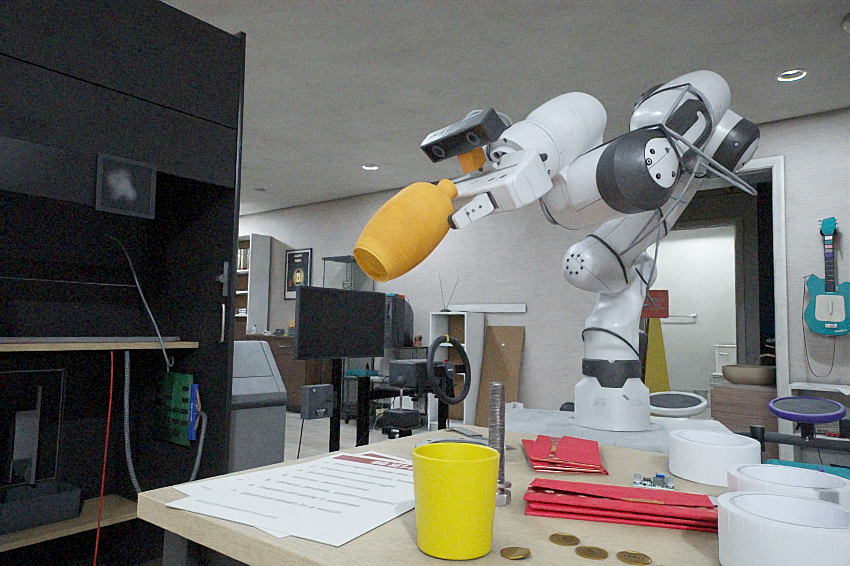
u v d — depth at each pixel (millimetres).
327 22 2801
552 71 3280
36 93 1363
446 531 448
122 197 1498
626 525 541
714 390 4680
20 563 1868
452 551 448
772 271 6510
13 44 1332
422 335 5749
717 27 2795
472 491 449
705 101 879
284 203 6950
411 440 922
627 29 2819
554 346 4876
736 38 2897
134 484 1629
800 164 3893
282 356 6350
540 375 4937
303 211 6994
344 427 5358
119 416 2104
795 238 3881
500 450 600
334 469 721
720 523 455
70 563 1976
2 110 1311
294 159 5103
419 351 5759
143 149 1549
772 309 6478
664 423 1298
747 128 996
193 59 1669
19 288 1782
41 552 1912
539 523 540
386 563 443
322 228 6765
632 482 695
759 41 2926
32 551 1893
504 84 3462
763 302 6059
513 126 755
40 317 1823
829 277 3681
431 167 5266
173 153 1612
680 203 1150
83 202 1431
